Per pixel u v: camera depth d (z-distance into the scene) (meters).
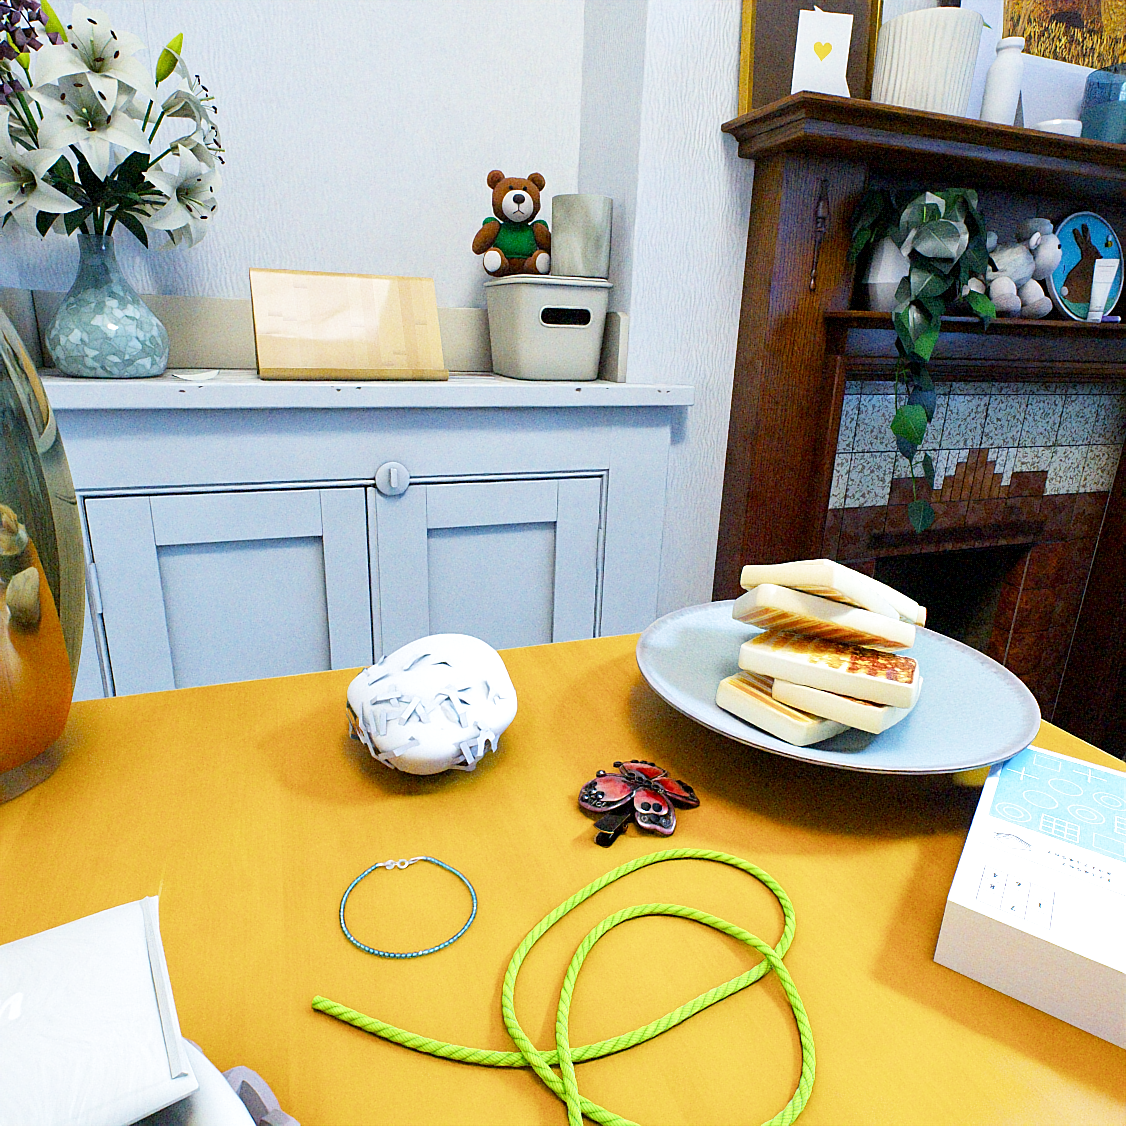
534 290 1.088
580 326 1.130
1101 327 1.288
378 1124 0.260
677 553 1.293
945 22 0.994
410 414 1.045
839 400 1.190
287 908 0.354
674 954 0.335
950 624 1.769
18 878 0.366
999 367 1.288
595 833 0.413
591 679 0.594
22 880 0.365
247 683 0.568
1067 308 1.362
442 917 0.351
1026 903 0.325
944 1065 0.288
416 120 1.169
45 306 1.059
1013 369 1.301
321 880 0.372
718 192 1.129
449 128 1.189
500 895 0.366
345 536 1.063
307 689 0.562
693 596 1.332
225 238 1.125
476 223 1.245
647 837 0.412
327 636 1.108
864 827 0.426
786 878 0.384
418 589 1.125
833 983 0.323
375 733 0.436
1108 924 0.315
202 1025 0.294
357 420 1.022
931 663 0.556
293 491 1.021
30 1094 0.194
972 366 1.265
